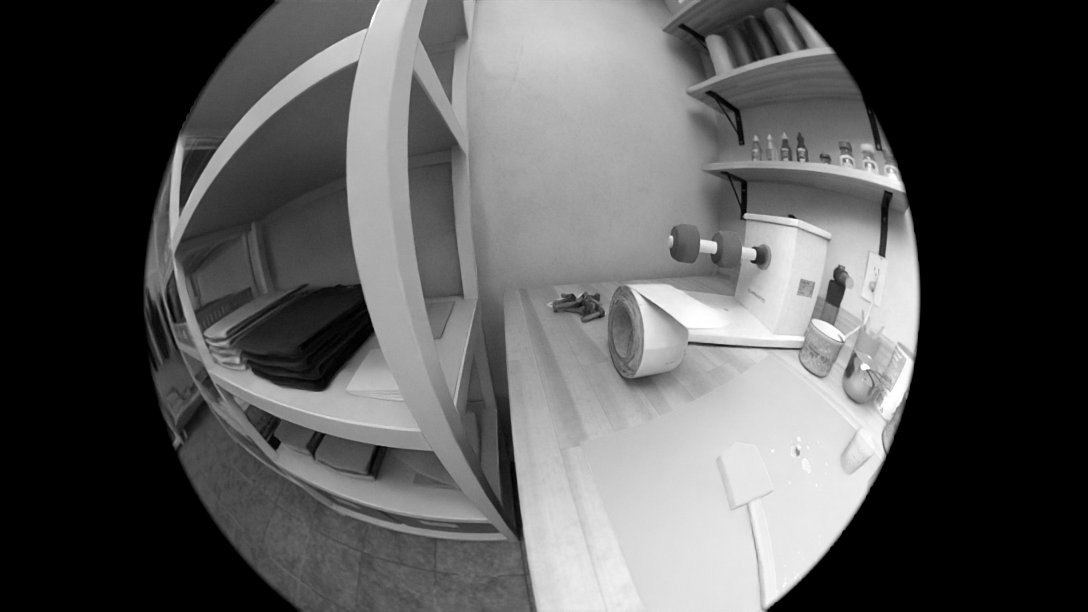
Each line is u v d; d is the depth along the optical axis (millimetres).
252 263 367
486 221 498
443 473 403
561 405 199
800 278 165
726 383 182
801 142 139
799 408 100
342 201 409
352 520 391
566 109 416
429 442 182
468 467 207
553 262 558
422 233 484
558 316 382
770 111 209
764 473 66
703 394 179
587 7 258
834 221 142
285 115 72
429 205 463
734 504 60
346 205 416
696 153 483
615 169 488
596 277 589
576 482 123
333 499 351
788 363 169
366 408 188
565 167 474
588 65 365
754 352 218
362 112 78
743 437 113
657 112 429
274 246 384
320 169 260
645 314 180
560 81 383
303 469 271
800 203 242
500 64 346
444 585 260
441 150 395
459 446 191
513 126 421
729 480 79
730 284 511
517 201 491
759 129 283
